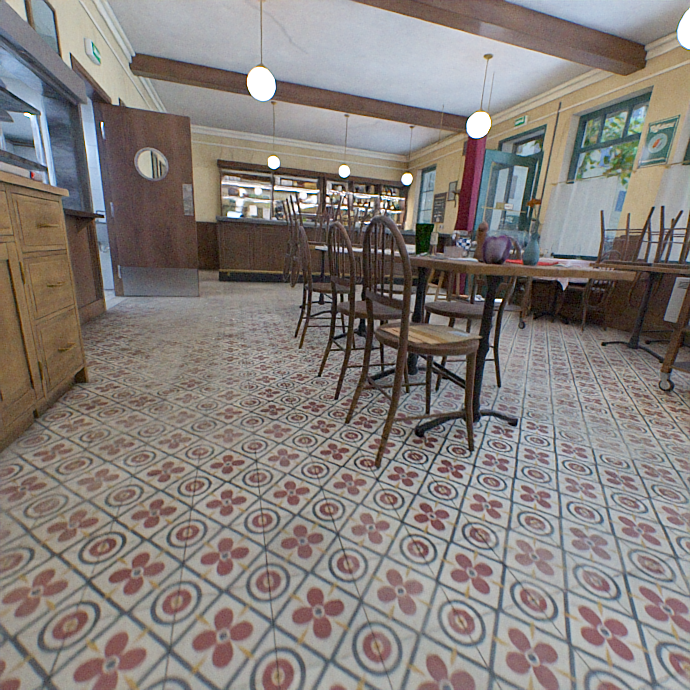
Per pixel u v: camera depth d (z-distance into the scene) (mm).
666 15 3303
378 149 8541
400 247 1118
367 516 1072
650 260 3927
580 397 2088
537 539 1026
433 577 887
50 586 806
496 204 5180
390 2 3056
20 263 1310
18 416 1281
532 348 3114
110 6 3683
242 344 2709
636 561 971
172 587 821
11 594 784
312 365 2346
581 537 1043
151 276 4364
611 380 2415
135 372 2049
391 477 1260
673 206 3576
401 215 9317
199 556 905
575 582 897
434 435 1562
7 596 779
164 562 882
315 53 4355
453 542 997
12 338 1263
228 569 874
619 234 4151
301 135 7791
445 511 1113
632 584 902
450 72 4615
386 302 1258
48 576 829
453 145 7204
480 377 1539
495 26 3292
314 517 1056
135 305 3872
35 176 1479
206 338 2807
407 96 5433
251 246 6373
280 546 949
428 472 1301
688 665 727
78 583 817
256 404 1748
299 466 1290
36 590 796
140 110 3884
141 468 1226
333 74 4870
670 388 2239
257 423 1570
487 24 3270
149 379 1964
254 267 6479
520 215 5402
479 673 691
